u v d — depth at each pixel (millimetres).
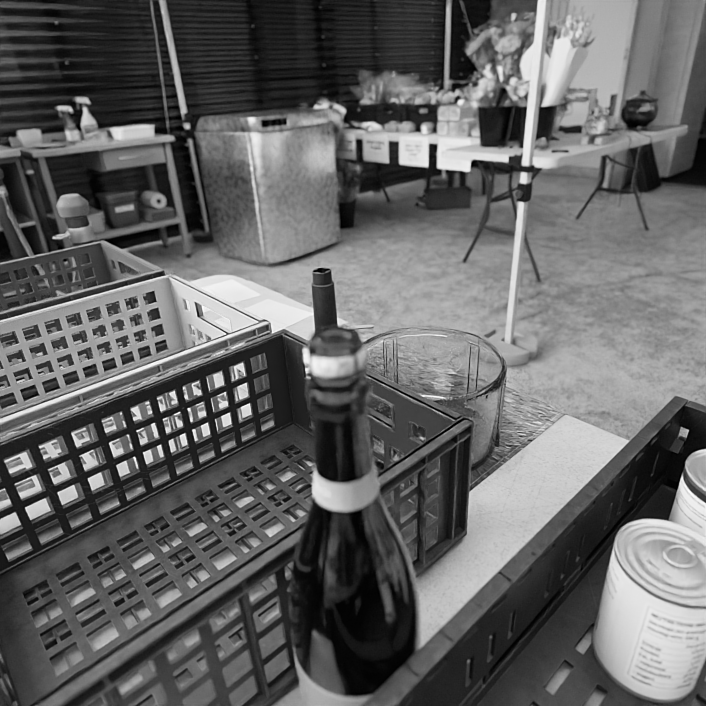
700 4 5014
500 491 618
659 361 2332
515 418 741
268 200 3530
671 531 403
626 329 2624
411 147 4147
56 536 560
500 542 552
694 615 349
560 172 6335
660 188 5414
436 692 337
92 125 3649
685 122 5564
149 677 330
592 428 716
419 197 5170
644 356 2377
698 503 444
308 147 3627
